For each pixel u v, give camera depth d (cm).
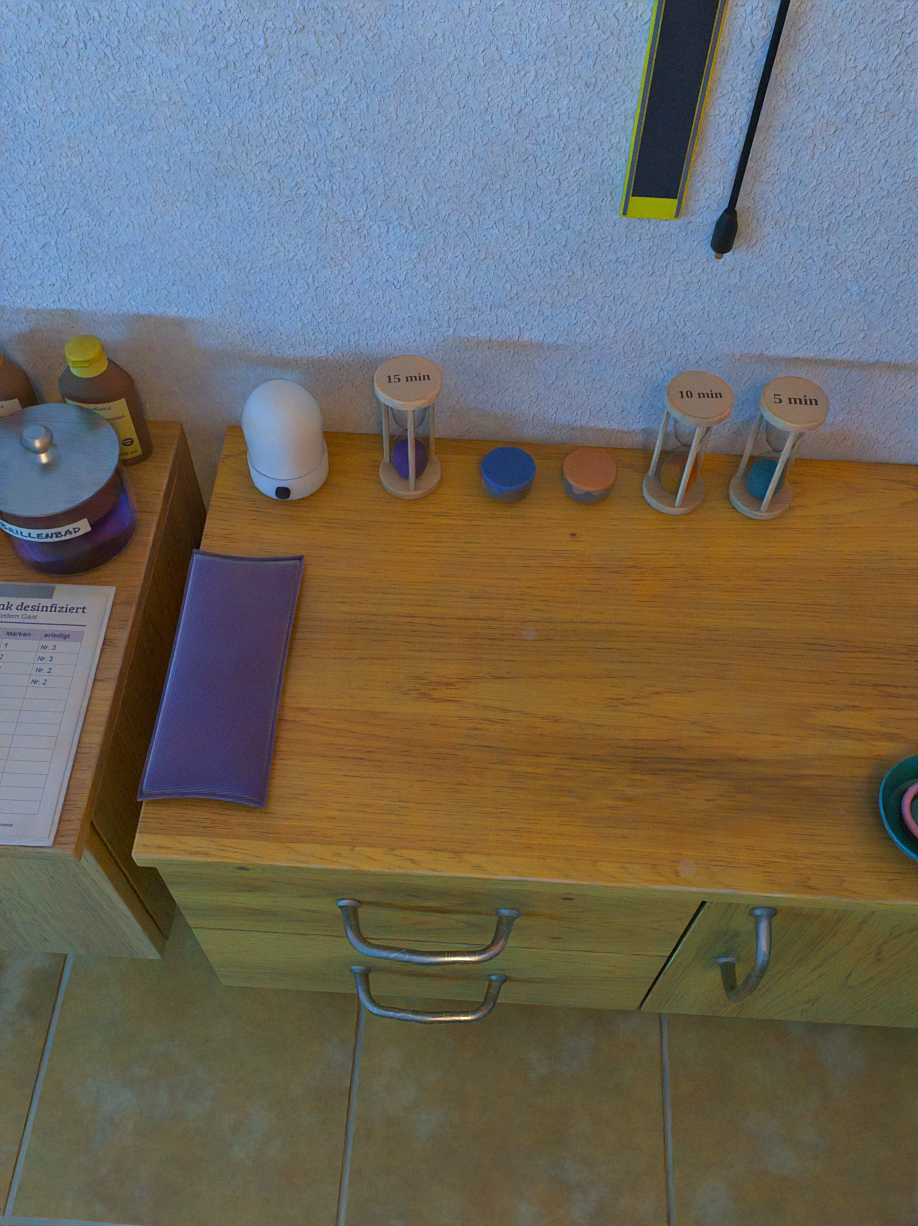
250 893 90.5
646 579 94.4
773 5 68.7
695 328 90.3
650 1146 112.3
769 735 86.8
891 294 86.4
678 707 87.9
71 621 90.5
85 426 90.1
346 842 81.3
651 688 88.8
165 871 87.2
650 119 74.8
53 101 76.7
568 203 81.2
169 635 102.8
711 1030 118.4
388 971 107.0
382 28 71.2
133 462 99.3
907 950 93.4
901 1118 114.2
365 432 102.7
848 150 76.5
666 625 92.0
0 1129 111.7
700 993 107.5
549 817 82.7
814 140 76.0
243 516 97.0
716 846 81.8
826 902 80.5
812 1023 119.0
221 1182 109.6
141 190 82.3
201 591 90.6
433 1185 109.9
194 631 88.3
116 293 90.6
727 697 88.5
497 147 77.8
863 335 90.0
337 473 99.8
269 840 81.3
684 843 81.9
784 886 80.3
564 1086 115.1
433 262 86.3
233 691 85.4
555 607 92.7
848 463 101.8
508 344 92.8
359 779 84.0
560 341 92.3
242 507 97.5
